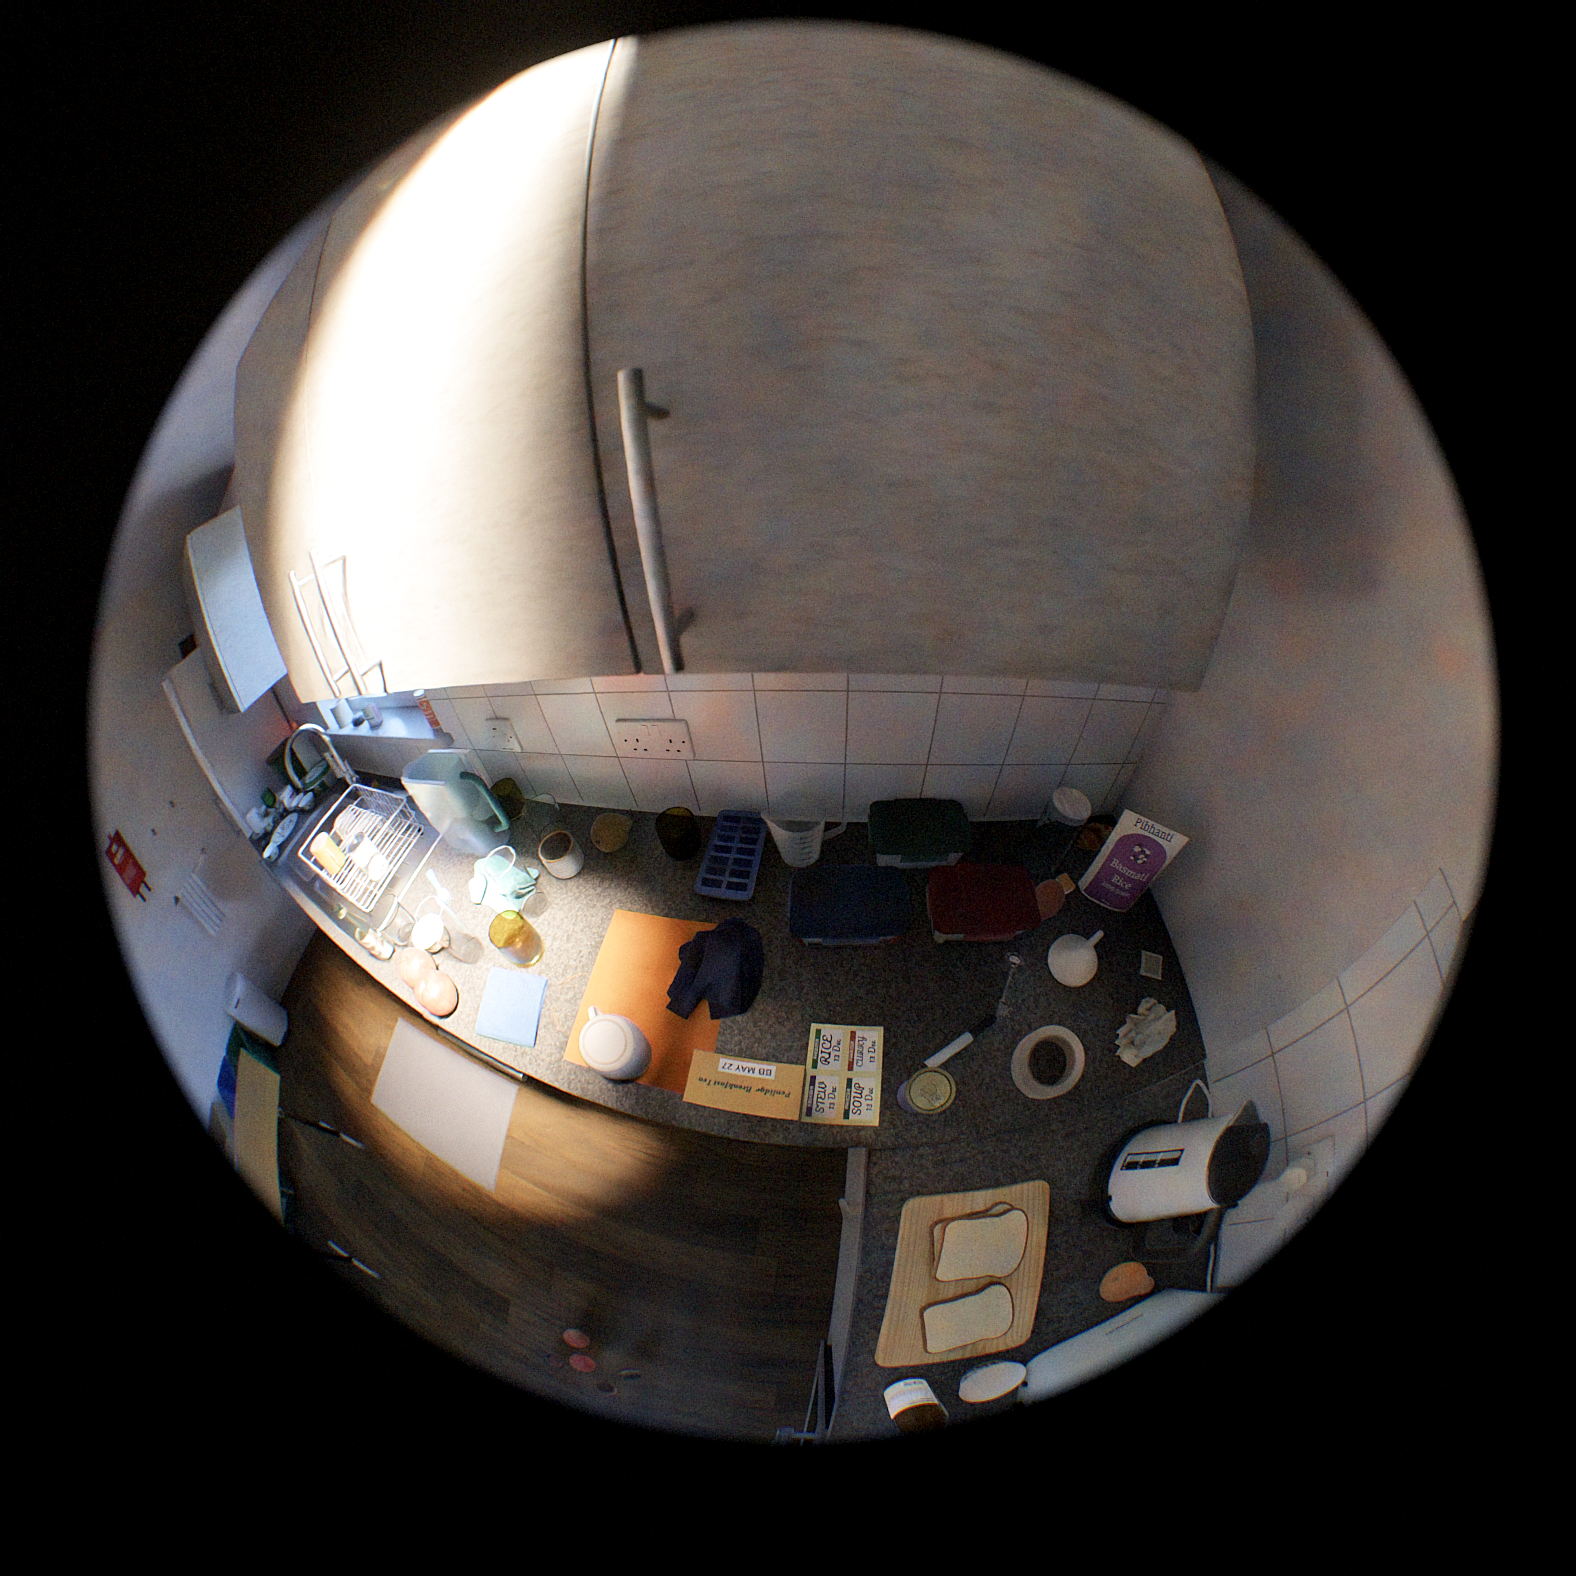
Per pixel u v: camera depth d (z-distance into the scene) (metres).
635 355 0.155
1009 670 0.254
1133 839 0.505
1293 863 0.242
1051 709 0.618
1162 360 0.105
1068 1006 0.449
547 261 0.102
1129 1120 0.263
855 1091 0.406
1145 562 0.191
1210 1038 0.292
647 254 0.111
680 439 0.187
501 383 0.155
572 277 0.115
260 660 0.543
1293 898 0.227
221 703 0.493
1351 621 0.142
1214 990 0.330
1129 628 0.220
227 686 0.411
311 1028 0.648
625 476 0.200
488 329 0.127
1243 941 0.304
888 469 0.190
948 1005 0.495
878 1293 0.147
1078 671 0.246
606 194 0.073
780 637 0.258
